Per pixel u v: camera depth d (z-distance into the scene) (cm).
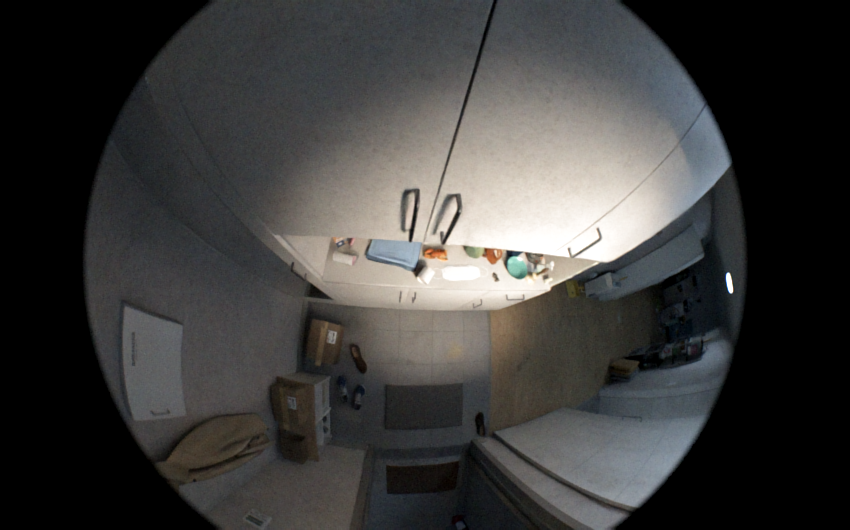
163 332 19.4
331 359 129.3
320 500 36.5
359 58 11.4
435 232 44.0
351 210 36.5
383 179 29.0
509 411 137.9
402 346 157.6
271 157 21.9
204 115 10.0
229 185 24.9
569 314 185.4
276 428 77.1
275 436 72.0
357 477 67.8
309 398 94.0
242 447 32.3
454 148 23.1
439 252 92.0
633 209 25.6
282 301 118.1
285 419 74.1
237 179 24.1
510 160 23.8
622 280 158.8
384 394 138.7
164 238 25.2
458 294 100.9
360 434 119.6
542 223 37.7
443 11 6.5
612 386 130.9
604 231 36.7
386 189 31.2
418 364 152.7
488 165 25.3
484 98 15.7
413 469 107.2
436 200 33.9
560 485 32.3
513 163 24.2
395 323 165.0
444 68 12.8
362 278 86.0
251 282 83.2
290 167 24.7
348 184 29.7
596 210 30.0
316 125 18.7
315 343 132.3
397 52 11.1
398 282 87.2
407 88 15.3
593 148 17.3
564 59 7.8
